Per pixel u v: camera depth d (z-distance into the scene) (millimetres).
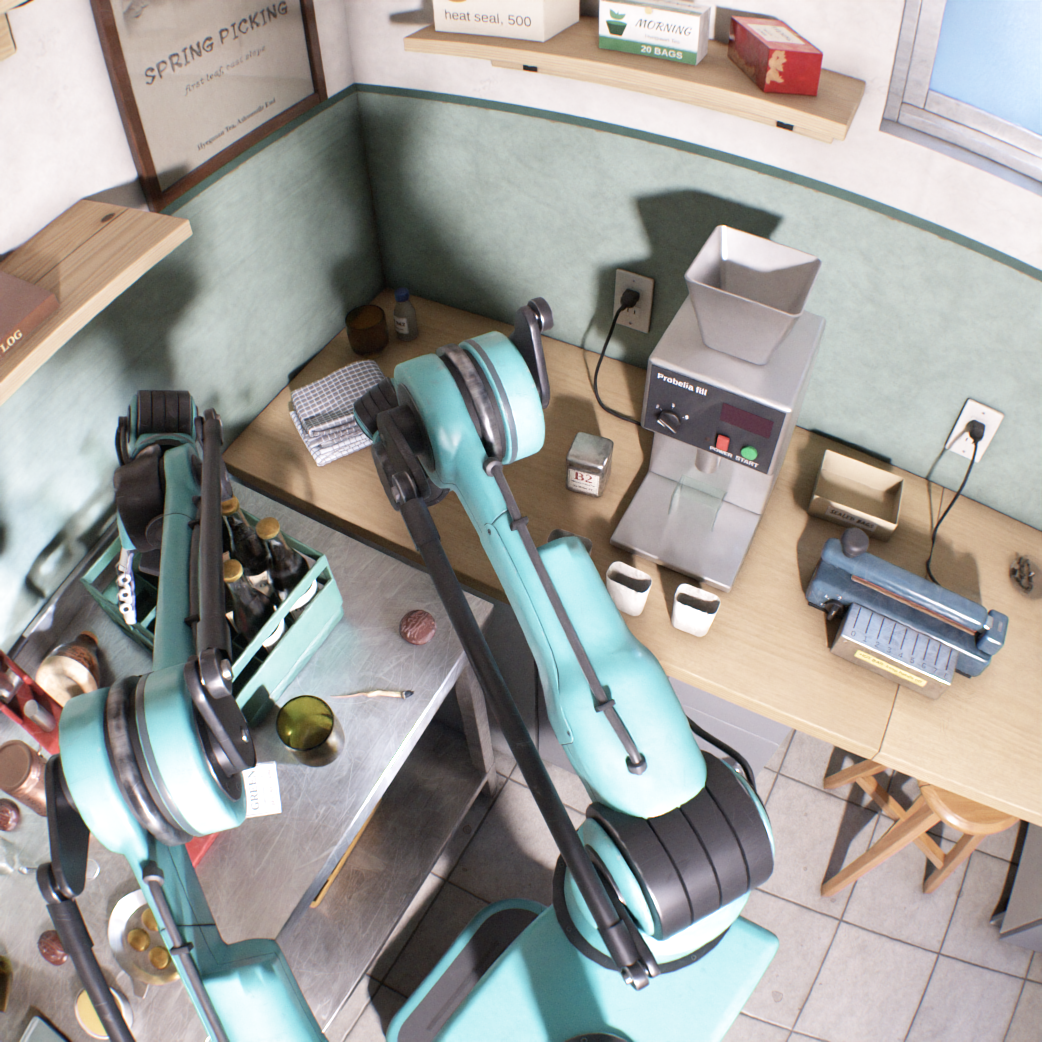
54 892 332
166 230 791
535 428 571
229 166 1100
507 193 1317
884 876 1644
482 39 911
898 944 1532
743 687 1082
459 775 1671
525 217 1340
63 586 1103
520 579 535
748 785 495
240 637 1046
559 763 1774
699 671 1100
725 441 1025
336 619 1116
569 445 1361
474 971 1369
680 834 467
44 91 735
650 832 470
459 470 556
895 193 959
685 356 1003
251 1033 345
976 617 1003
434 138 1292
